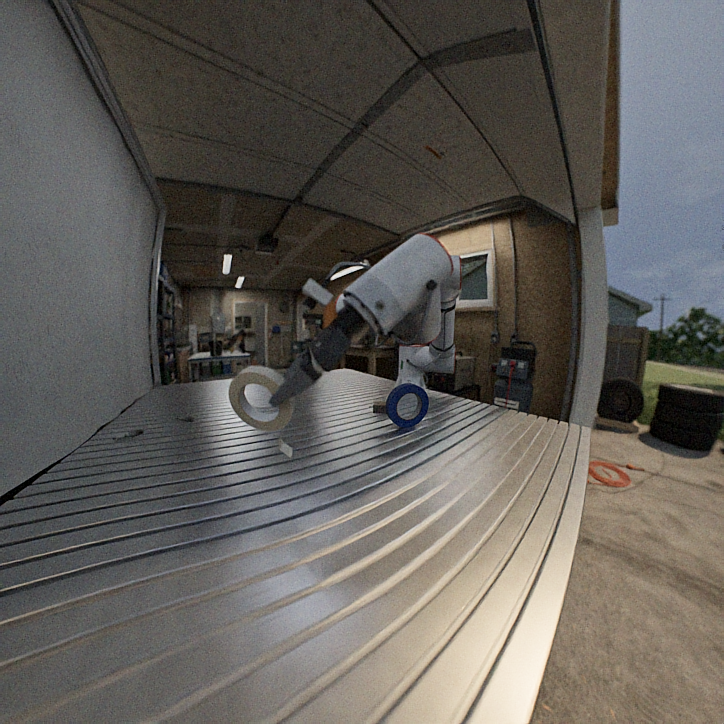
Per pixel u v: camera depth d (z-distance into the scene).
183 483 0.283
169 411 0.594
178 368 2.602
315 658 0.095
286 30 0.363
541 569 0.159
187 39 0.315
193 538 0.187
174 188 1.194
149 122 0.560
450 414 0.718
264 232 2.469
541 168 0.791
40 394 0.205
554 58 0.302
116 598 0.093
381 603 0.148
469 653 0.095
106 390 0.429
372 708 0.066
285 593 0.150
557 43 0.264
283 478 0.359
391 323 0.273
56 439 0.227
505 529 0.230
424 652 0.100
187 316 4.478
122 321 0.547
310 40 0.405
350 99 0.688
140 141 0.636
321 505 0.301
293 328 6.739
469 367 2.185
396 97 0.670
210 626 0.101
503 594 0.140
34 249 0.178
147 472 0.280
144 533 0.169
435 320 0.354
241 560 0.177
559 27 0.229
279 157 1.080
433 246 0.257
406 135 0.938
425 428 0.624
